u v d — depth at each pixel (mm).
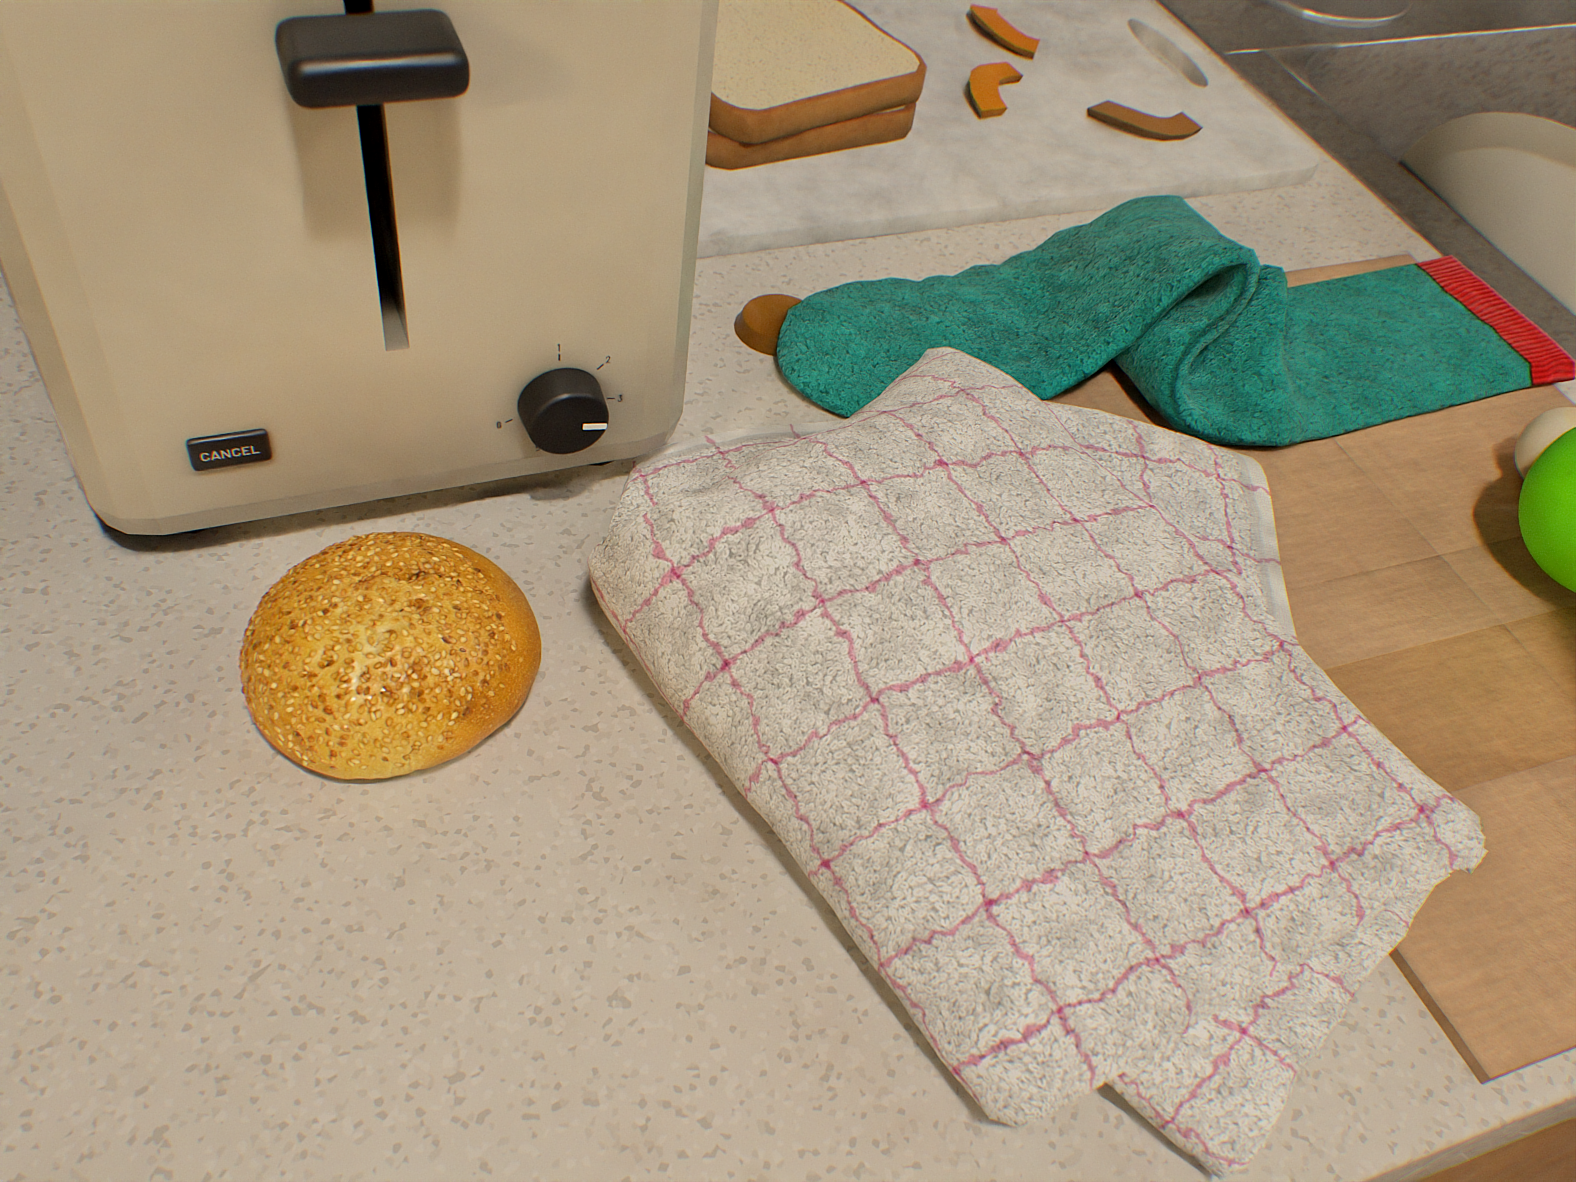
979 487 370
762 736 332
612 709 374
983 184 557
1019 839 317
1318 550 440
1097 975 303
